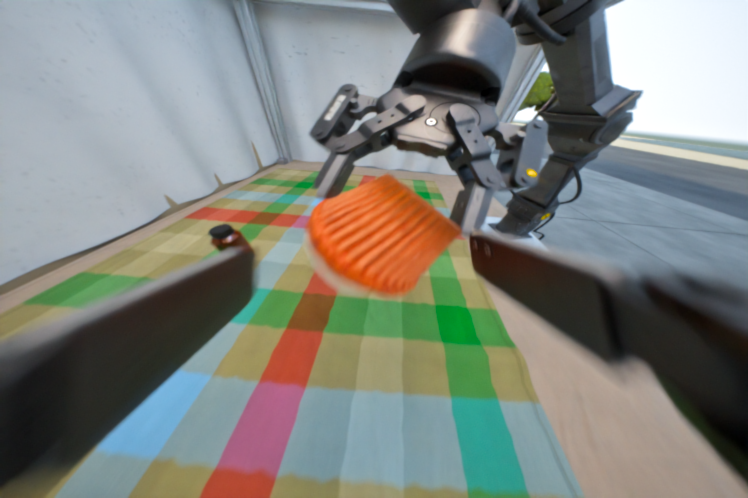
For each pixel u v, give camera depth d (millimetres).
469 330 279
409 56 110
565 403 216
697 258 1348
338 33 608
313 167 886
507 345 260
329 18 585
